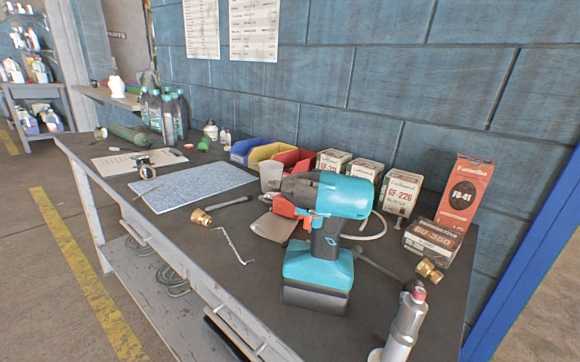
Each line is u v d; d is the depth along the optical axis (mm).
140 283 1231
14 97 3095
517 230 660
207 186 804
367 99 819
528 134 597
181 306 1130
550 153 582
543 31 538
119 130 1201
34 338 1167
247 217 662
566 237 594
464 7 609
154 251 1429
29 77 3672
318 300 404
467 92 649
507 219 667
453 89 667
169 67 1549
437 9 643
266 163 811
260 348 461
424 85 706
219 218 649
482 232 713
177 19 1363
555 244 610
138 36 3700
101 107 2619
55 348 1134
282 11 933
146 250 1448
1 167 2834
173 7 1357
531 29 549
